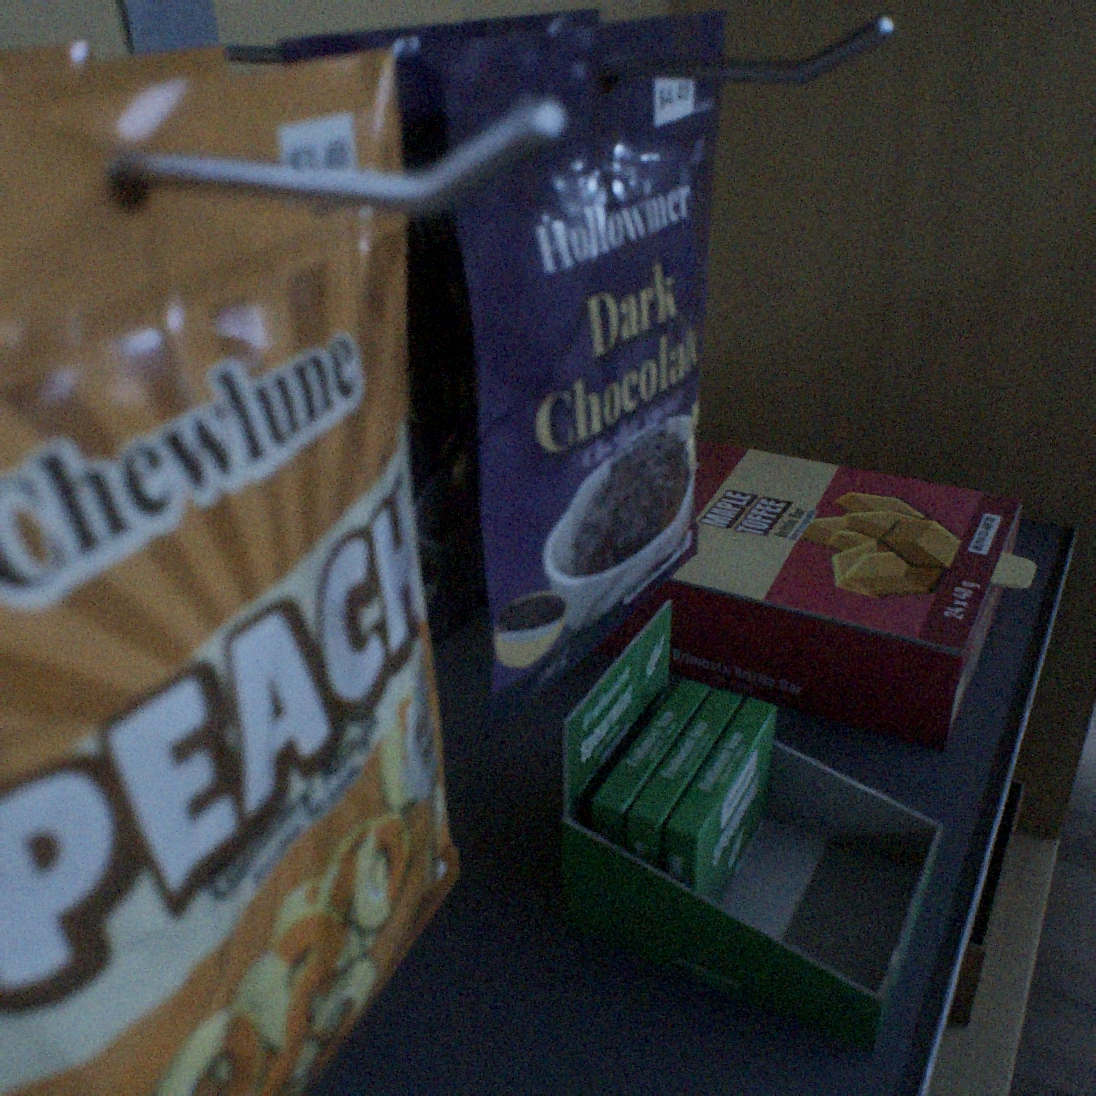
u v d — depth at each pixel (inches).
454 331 11.90
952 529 21.05
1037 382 24.63
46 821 6.11
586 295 10.99
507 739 19.00
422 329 11.57
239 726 7.29
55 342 5.98
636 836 14.09
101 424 6.20
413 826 10.04
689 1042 13.68
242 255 7.22
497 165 4.98
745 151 25.58
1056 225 23.08
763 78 10.04
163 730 6.71
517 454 10.96
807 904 15.52
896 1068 13.30
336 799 8.60
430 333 11.63
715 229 26.75
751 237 26.40
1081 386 24.22
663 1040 13.71
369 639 8.77
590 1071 13.35
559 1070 13.37
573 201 10.64
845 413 27.17
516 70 9.61
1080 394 24.30
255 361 7.29
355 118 8.11
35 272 5.79
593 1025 13.92
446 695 20.16
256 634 7.38
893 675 18.26
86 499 6.13
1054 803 29.04
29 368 5.86
